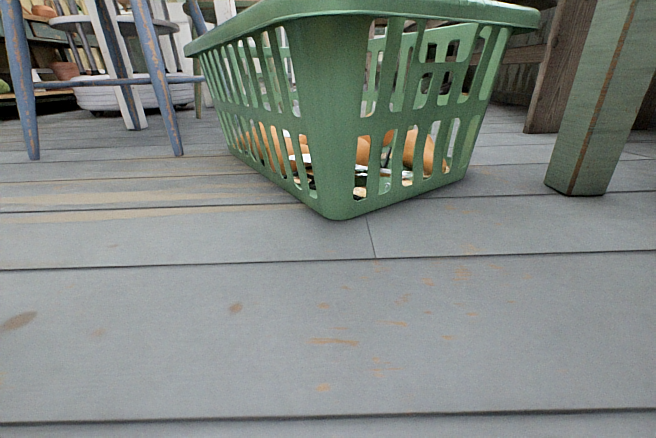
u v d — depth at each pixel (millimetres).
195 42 489
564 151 403
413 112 348
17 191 509
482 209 378
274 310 230
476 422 152
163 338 209
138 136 963
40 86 704
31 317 232
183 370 185
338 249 305
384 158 586
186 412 162
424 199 414
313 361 188
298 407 162
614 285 241
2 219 404
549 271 260
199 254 306
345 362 186
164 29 1565
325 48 260
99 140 923
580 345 191
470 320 213
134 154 731
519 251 290
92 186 519
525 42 1308
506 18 317
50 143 907
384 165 526
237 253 305
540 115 753
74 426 158
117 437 152
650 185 430
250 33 342
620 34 320
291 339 204
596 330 201
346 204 351
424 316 218
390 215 372
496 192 427
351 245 311
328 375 179
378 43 621
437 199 412
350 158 320
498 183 460
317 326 214
